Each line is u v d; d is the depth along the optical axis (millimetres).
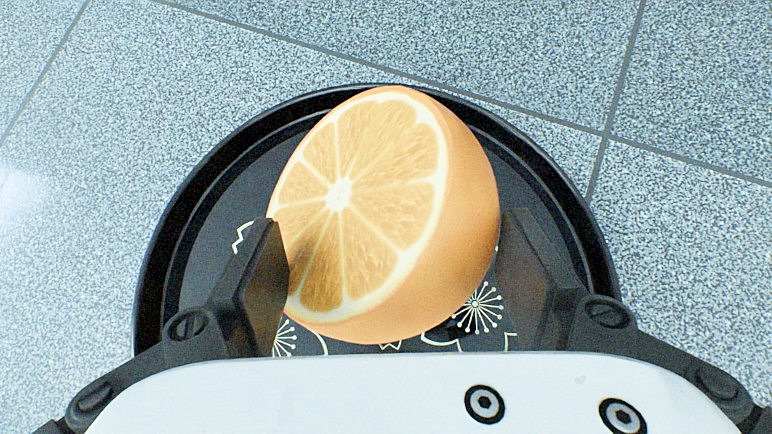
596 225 221
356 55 289
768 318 228
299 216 145
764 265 235
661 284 237
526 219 113
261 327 105
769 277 233
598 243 221
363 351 236
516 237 110
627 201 250
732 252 238
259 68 293
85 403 75
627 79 269
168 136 285
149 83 297
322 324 116
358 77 285
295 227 144
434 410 52
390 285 104
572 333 79
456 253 105
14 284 268
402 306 106
